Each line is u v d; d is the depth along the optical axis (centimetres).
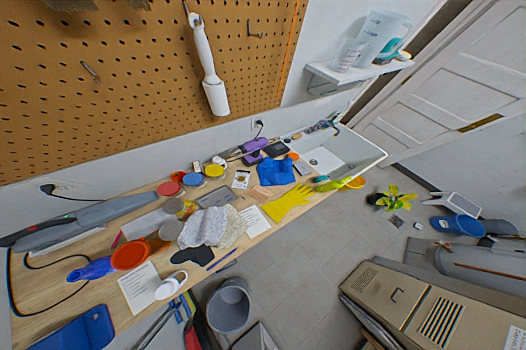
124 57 24.5
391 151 173.6
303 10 32.3
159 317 74.7
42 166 33.3
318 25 39.3
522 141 111.4
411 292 84.1
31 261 45.9
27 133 26.8
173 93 33.8
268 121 69.9
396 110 147.4
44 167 33.7
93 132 32.4
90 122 30.4
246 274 117.3
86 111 28.4
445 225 145.9
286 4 31.2
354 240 141.0
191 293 106.5
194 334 76.8
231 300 107.5
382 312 82.5
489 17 85.7
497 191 138.6
